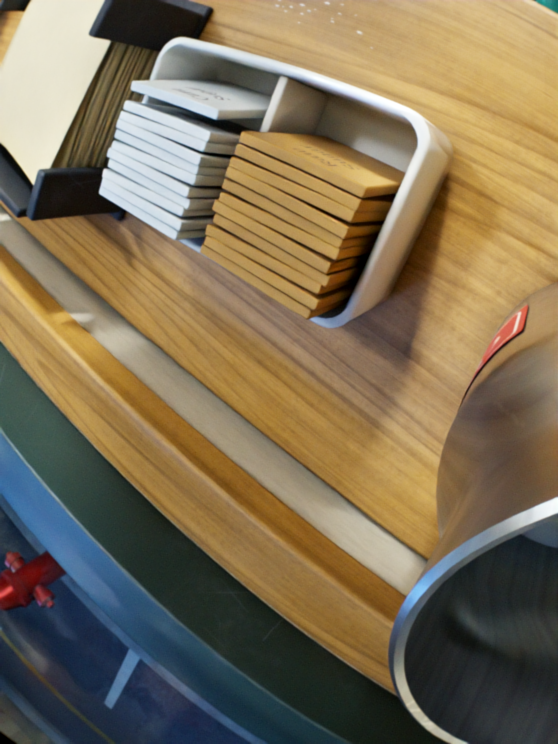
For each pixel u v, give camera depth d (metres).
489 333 0.203
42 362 0.283
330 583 0.215
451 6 0.168
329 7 0.194
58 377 0.277
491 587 0.128
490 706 0.082
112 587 0.233
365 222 0.170
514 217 0.185
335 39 0.198
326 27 0.198
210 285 0.268
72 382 0.271
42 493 0.242
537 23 0.151
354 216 0.150
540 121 0.167
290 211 0.160
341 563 0.226
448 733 0.075
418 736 0.195
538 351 0.104
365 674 0.223
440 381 0.219
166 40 0.214
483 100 0.176
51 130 0.230
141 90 0.177
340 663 0.226
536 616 0.119
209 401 0.287
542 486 0.061
